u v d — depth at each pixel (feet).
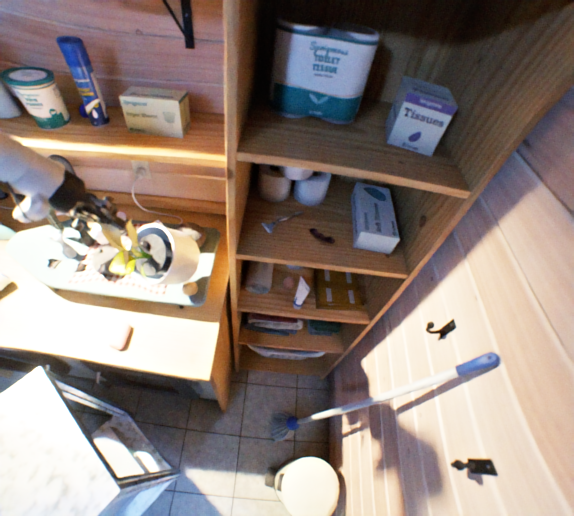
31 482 2.096
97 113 2.420
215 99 2.745
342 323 4.716
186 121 2.479
